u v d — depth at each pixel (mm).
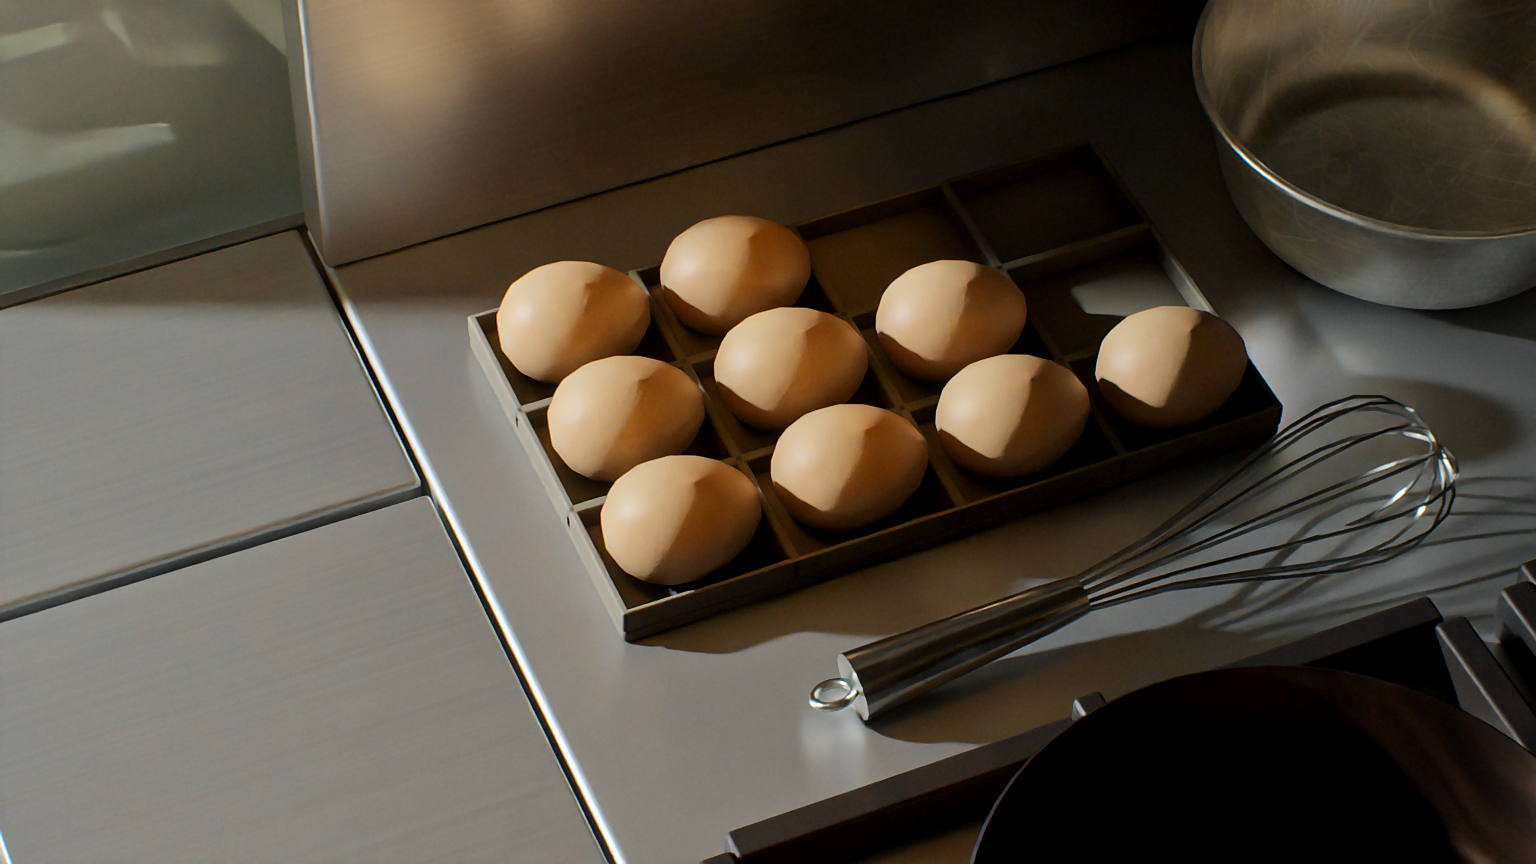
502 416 1273
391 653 1199
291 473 1253
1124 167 1368
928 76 1378
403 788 1162
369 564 1225
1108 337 1258
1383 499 1257
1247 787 1123
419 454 1262
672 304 1280
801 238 1315
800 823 1130
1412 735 1104
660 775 1168
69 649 1197
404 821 1153
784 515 1237
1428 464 1269
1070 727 1085
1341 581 1232
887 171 1363
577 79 1303
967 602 1221
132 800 1156
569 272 1257
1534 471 1268
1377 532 1247
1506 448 1275
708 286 1267
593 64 1301
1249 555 1200
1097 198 1348
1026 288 1315
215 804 1155
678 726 1182
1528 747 1158
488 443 1264
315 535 1233
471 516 1241
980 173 1342
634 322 1263
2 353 1288
